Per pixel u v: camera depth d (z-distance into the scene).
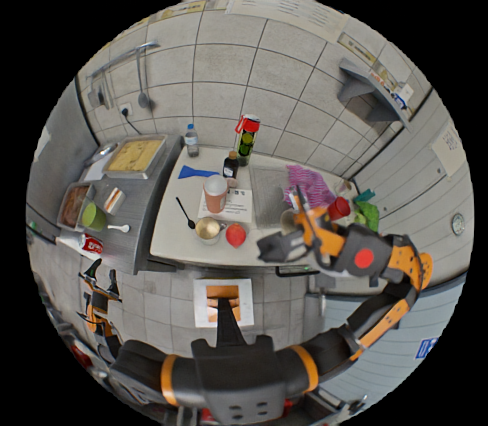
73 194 0.279
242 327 1.037
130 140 0.480
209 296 0.711
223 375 0.081
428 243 0.258
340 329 0.141
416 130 0.242
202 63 0.293
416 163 0.324
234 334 0.258
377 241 0.121
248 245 0.501
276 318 1.131
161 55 0.189
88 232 0.307
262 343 0.166
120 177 0.432
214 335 0.948
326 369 0.088
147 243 0.454
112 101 0.259
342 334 0.127
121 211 0.394
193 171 0.569
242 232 0.443
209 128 0.636
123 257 0.338
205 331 0.948
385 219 0.603
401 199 0.476
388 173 0.564
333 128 0.577
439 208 0.190
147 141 0.504
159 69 0.257
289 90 0.426
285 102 0.489
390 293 0.121
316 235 0.161
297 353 0.126
